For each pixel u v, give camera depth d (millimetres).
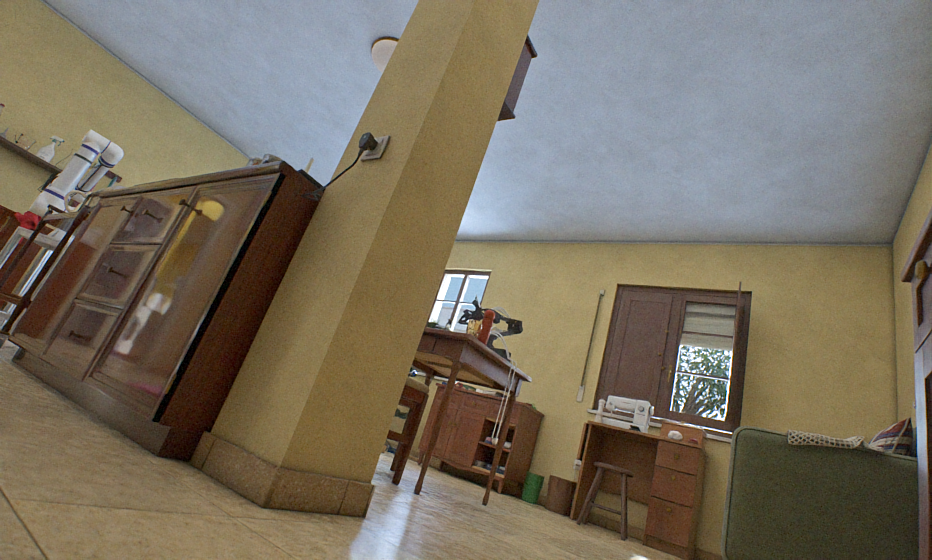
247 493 974
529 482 4031
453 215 1444
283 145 5156
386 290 1220
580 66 3022
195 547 619
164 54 4234
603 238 4955
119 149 3619
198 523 718
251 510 892
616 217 4515
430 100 1338
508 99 1731
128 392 1184
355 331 1138
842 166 3116
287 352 1139
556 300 4968
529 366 4771
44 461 759
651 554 2709
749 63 2646
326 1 3137
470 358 2293
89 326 1517
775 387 3621
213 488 962
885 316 3473
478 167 1545
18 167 3941
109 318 1463
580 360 4528
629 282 4645
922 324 885
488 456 4300
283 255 1329
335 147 4870
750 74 2707
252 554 664
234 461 1039
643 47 2758
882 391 3284
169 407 1094
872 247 3722
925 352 855
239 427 1102
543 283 5148
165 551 574
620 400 3909
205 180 1548
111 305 1491
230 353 1212
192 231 1454
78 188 3726
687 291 4364
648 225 4475
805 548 1374
